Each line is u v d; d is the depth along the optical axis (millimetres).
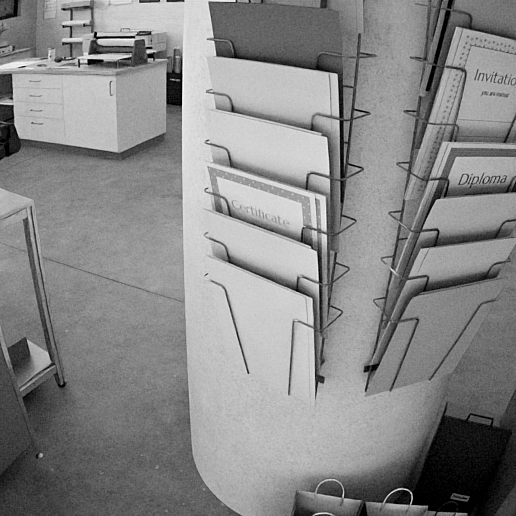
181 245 3382
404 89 914
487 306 1119
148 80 4882
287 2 830
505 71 824
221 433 1527
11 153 1784
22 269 3008
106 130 4689
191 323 1499
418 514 1332
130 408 2088
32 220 1781
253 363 1228
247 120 889
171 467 1831
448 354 1199
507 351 2520
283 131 854
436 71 841
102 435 1938
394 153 975
